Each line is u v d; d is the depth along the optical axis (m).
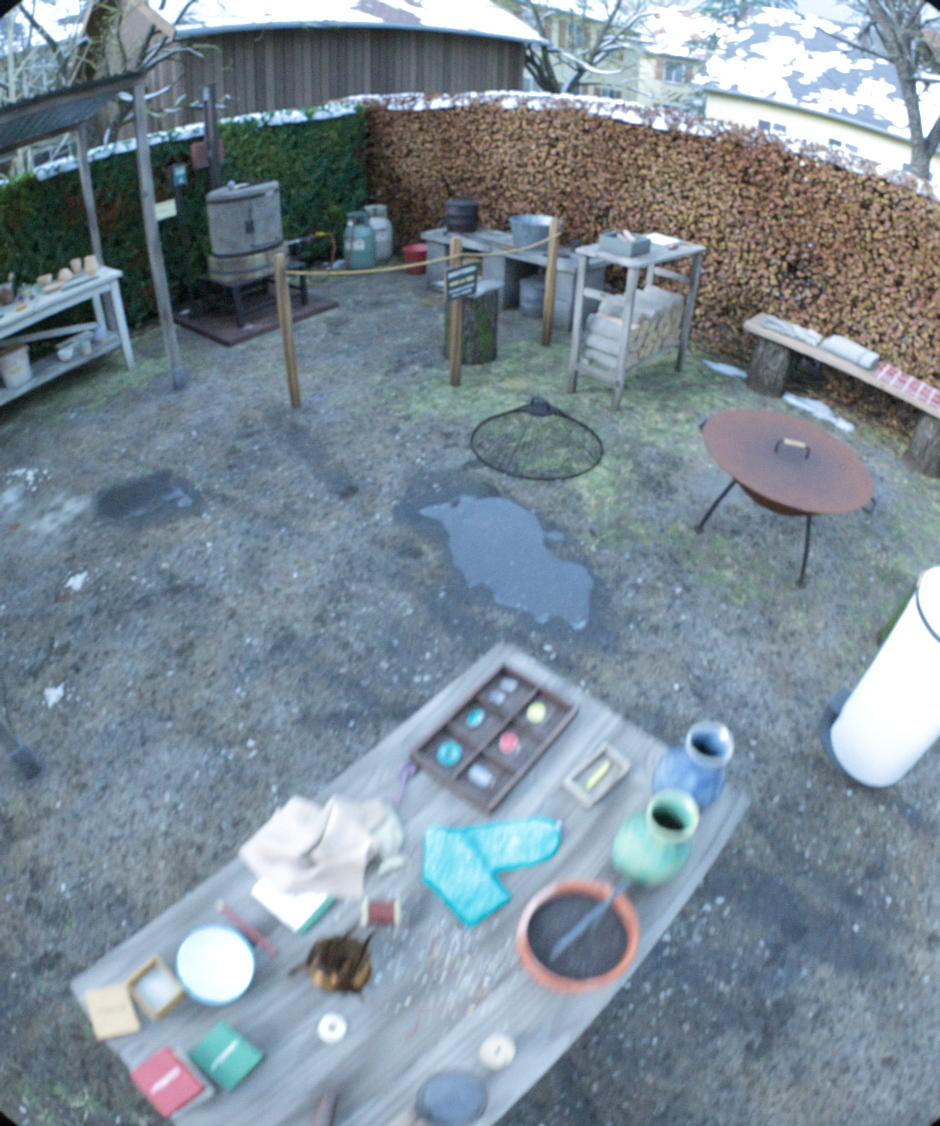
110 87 2.213
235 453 3.086
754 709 1.980
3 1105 0.819
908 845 1.536
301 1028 0.664
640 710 1.989
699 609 2.330
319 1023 0.673
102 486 2.885
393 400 3.494
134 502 2.779
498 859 0.872
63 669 2.013
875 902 1.412
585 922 0.561
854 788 1.720
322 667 2.098
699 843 0.889
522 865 0.869
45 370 3.600
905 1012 1.122
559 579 2.441
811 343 3.350
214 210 3.836
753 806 1.705
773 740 1.883
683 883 0.840
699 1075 1.109
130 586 2.354
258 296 4.898
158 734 1.852
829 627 2.258
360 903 0.818
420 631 2.231
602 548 2.581
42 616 2.203
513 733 1.045
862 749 1.677
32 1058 0.971
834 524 2.762
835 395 3.765
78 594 2.307
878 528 2.756
